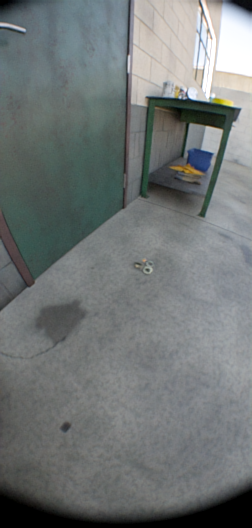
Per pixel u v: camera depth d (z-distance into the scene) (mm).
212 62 2195
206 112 1356
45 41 335
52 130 579
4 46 259
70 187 814
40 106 481
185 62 1230
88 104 651
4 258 636
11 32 242
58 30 334
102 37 474
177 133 1861
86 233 1099
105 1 345
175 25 778
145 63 794
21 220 646
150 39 693
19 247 686
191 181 1413
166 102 964
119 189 1234
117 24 472
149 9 518
